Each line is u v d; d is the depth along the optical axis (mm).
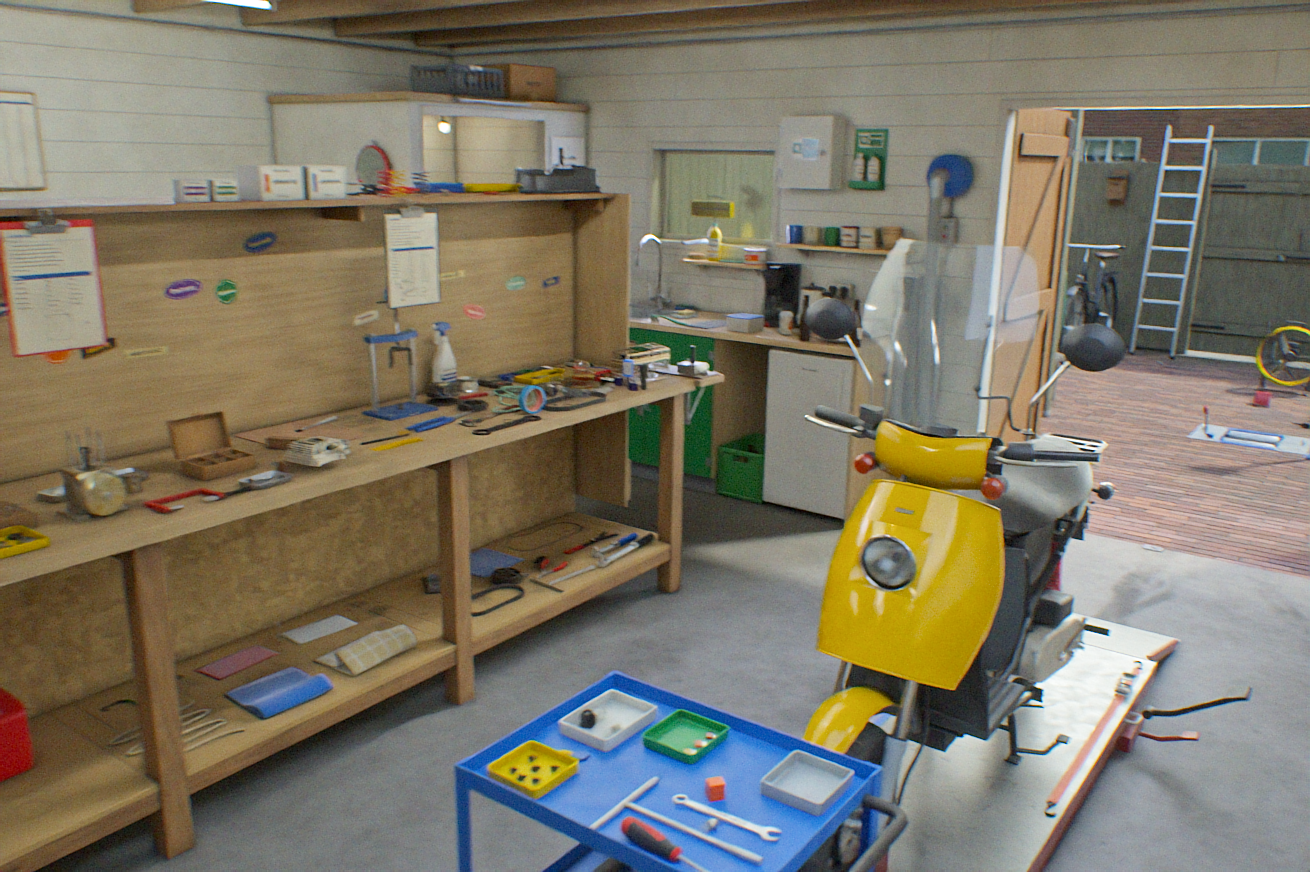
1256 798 3091
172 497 2703
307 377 3549
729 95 5876
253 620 3532
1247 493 5995
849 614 2289
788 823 1652
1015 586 2700
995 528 2329
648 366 4083
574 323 4621
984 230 5200
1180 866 2785
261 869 2712
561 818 1617
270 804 2983
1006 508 2723
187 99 5627
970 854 2547
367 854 2777
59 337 2666
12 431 2827
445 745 3296
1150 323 10514
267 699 3055
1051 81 4887
